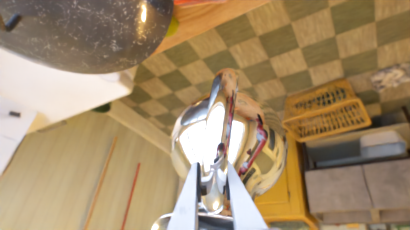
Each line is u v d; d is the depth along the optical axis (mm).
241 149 243
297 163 2272
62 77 824
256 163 247
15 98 951
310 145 2491
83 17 307
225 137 139
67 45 351
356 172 2055
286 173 2258
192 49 1811
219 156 137
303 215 2007
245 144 245
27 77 838
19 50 376
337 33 1607
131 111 2533
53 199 1720
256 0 550
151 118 2651
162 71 2029
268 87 2094
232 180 147
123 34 335
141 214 2359
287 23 1573
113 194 2145
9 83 874
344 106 2152
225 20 598
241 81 2057
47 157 1750
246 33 1659
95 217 1955
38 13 299
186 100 2335
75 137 1965
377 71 1852
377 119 2355
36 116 1054
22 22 315
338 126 2505
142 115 2615
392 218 2139
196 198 139
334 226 2454
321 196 2096
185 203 130
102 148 2156
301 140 2274
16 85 881
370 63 1794
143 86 2210
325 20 1536
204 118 256
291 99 2126
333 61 1804
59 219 1724
